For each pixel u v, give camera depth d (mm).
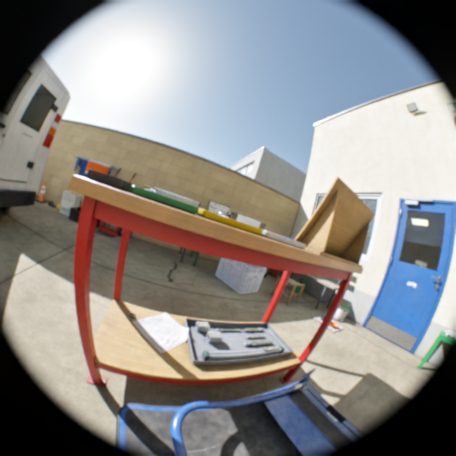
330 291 2381
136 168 2671
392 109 1560
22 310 270
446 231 745
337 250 715
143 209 302
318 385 584
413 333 755
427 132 954
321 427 193
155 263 2082
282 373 729
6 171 433
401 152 1517
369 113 2144
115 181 305
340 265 535
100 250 1619
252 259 448
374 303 1519
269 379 666
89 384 250
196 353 598
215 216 402
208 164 3126
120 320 597
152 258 2214
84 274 291
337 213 578
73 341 401
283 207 3797
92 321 626
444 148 713
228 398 483
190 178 3043
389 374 480
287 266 494
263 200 3599
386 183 1825
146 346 520
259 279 2294
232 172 3304
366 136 2271
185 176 3007
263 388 584
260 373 550
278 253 418
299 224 3780
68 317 515
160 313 824
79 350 381
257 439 182
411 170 1350
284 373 729
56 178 1996
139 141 2614
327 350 1012
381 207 1879
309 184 3802
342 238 671
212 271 2665
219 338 723
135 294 1184
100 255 1504
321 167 3504
